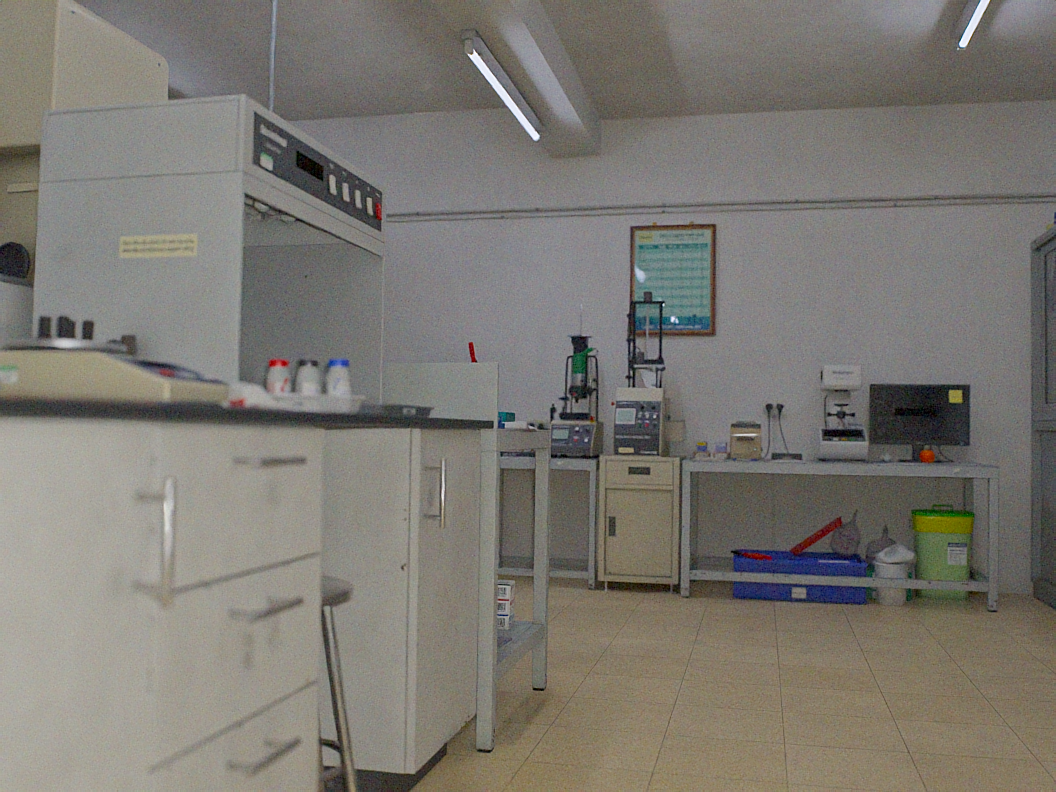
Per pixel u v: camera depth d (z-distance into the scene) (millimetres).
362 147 5893
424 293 5770
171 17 4470
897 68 4681
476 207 5720
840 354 5242
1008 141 5093
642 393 5012
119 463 1050
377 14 4426
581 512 5516
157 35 4681
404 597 1980
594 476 4984
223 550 1258
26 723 913
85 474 996
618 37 4392
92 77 2305
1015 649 3658
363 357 2468
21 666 907
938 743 2523
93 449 1008
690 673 3257
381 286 2465
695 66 4725
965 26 4080
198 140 1813
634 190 5521
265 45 4802
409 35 4662
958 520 4741
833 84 4922
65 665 967
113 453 1040
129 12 4415
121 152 1848
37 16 2197
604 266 5541
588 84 5003
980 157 5122
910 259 5181
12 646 896
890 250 5205
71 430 975
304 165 2029
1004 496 5033
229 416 1212
